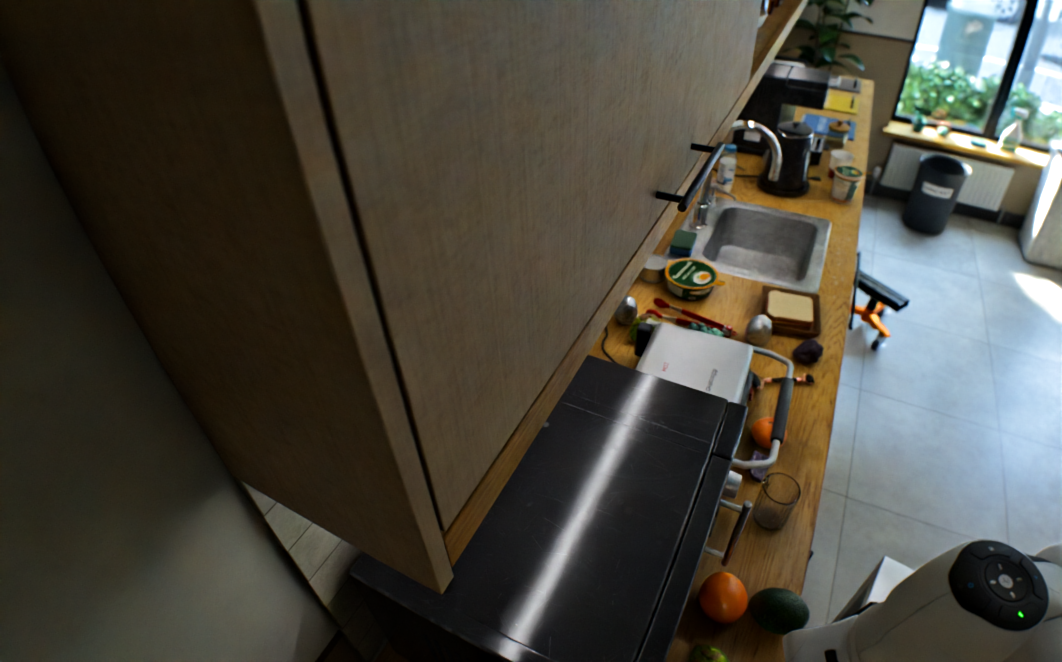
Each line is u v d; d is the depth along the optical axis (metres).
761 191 1.984
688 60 0.674
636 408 0.878
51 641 0.396
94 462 0.408
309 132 0.210
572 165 0.444
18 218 0.320
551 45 0.360
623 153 0.548
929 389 2.423
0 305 0.322
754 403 1.251
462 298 0.347
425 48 0.254
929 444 2.200
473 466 0.432
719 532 1.022
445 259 0.318
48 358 0.359
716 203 1.912
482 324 0.381
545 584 0.674
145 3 0.197
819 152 2.083
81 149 0.292
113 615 0.449
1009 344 2.609
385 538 0.425
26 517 0.365
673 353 1.199
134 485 0.445
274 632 0.659
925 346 2.630
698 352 1.198
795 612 0.829
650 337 1.306
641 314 1.397
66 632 0.409
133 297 0.383
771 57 1.407
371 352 0.281
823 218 1.828
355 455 0.354
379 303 0.280
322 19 0.199
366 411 0.309
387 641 0.893
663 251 1.720
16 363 0.340
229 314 0.319
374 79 0.232
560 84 0.387
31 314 0.342
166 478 0.473
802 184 1.931
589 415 0.871
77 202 0.337
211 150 0.232
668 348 1.211
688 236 1.715
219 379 0.392
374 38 0.225
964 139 3.330
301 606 0.696
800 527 1.019
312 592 0.705
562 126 0.408
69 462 0.389
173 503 0.486
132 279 0.364
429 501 0.382
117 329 0.402
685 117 0.736
